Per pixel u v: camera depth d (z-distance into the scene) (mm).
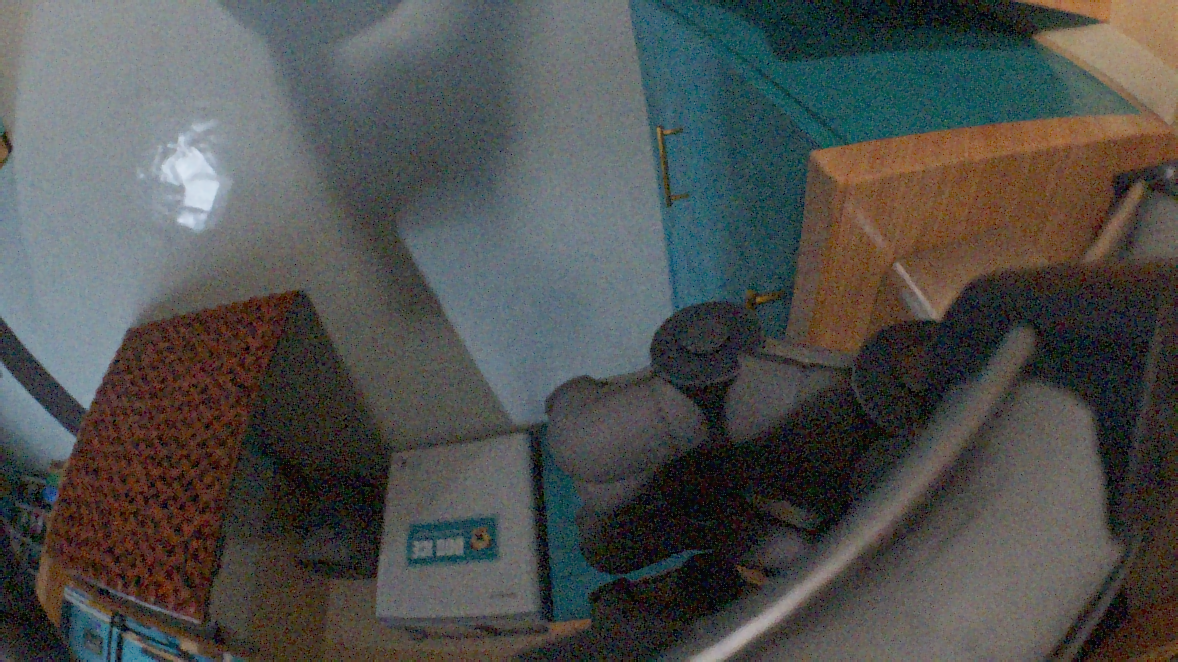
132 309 1353
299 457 2155
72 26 631
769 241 458
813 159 268
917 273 274
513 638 1858
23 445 2212
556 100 1087
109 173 976
